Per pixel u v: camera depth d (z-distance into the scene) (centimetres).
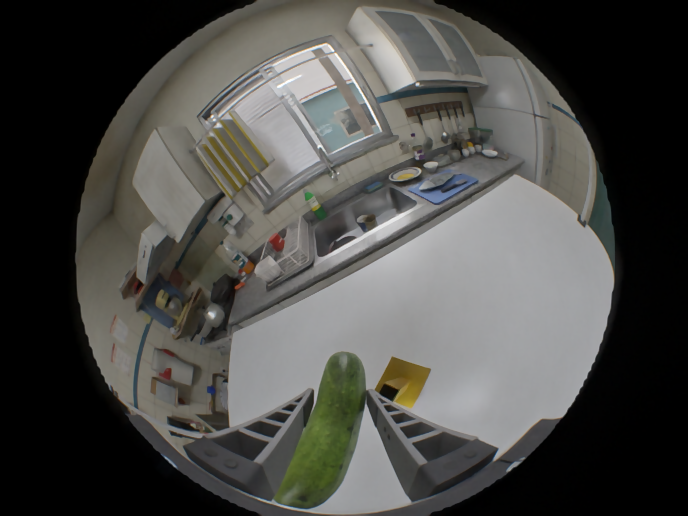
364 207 95.5
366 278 48.7
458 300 30.0
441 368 22.5
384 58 31.2
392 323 35.5
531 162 37.1
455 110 59.5
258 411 28.8
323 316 46.6
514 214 31.2
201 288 117.1
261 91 45.7
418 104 62.1
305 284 67.2
